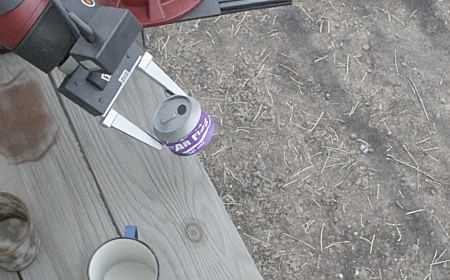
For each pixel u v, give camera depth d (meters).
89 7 0.809
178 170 0.985
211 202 0.965
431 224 1.749
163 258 0.927
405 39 2.006
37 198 0.961
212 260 0.928
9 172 0.978
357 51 1.981
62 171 0.981
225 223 0.952
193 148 0.894
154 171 0.984
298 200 1.768
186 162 0.991
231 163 1.815
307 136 1.854
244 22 2.017
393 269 1.694
